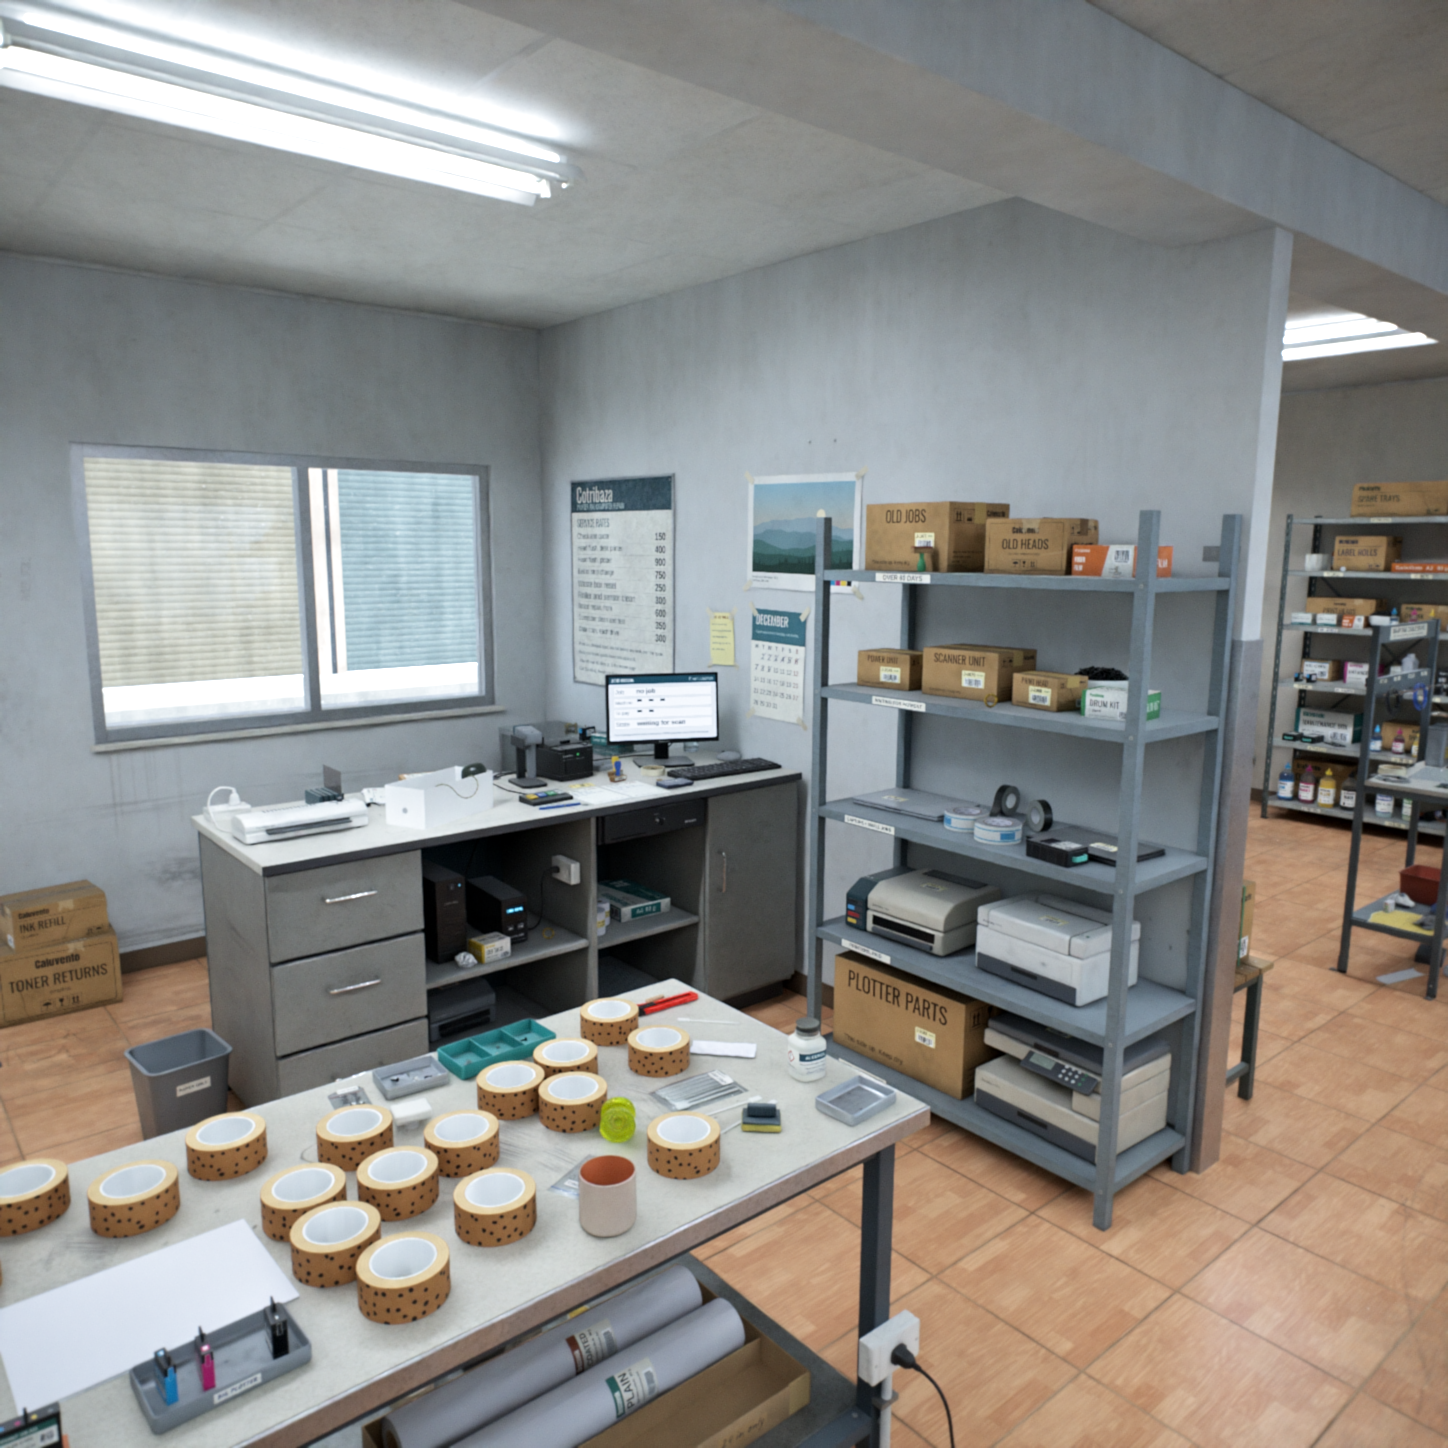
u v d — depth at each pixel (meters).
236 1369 1.253
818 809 3.479
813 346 3.909
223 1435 1.165
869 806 3.483
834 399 3.857
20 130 2.763
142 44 2.189
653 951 4.192
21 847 4.180
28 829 4.187
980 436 3.405
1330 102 2.536
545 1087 1.812
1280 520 7.345
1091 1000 2.955
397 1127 1.781
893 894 3.431
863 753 3.920
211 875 3.301
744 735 4.412
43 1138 3.233
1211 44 2.248
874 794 3.558
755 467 4.205
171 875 4.538
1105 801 3.199
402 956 3.169
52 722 4.192
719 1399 1.969
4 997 3.946
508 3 1.601
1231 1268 2.684
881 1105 1.837
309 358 4.626
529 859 3.897
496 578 5.315
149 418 4.271
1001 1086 3.129
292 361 4.584
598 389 4.950
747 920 4.039
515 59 2.336
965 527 3.141
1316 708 7.151
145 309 4.215
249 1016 3.138
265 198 3.297
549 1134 1.763
